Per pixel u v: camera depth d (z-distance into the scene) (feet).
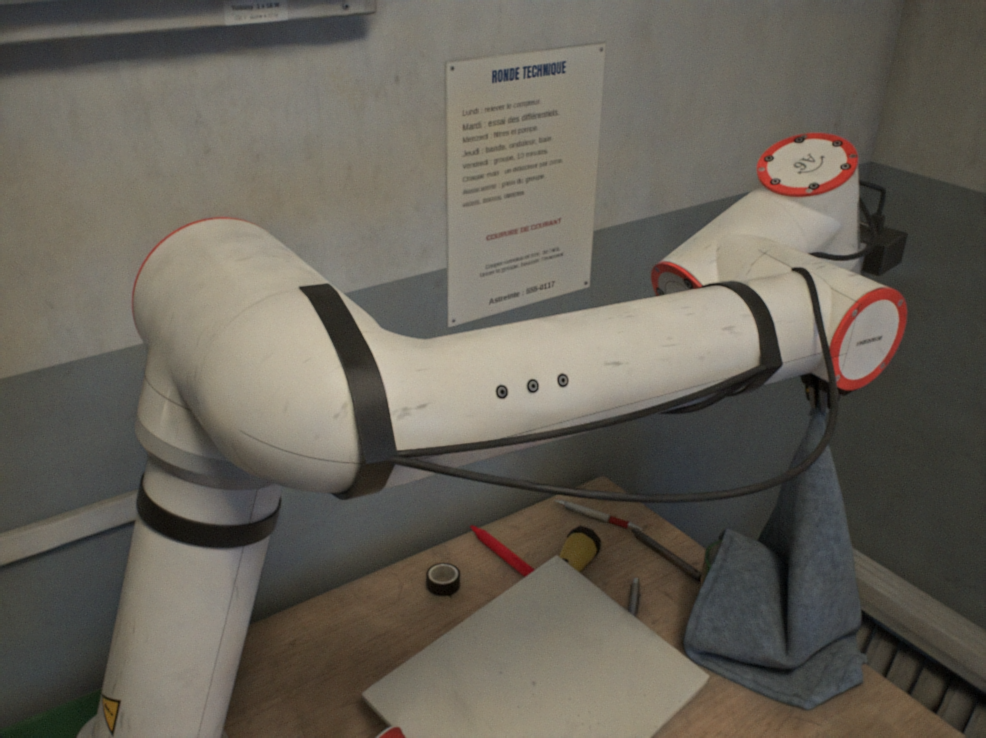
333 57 3.198
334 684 3.644
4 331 2.939
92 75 2.795
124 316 3.138
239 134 3.117
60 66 2.738
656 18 3.936
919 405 5.361
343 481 1.718
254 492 2.084
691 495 1.701
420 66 3.398
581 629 3.749
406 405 1.678
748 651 3.645
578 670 3.591
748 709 3.567
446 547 4.361
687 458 5.326
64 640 3.493
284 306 1.743
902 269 5.222
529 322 1.924
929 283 5.114
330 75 3.217
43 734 3.338
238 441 1.724
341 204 3.435
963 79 4.683
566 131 3.891
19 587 3.307
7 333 2.947
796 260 2.389
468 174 3.696
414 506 4.249
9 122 2.720
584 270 4.268
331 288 1.809
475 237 3.838
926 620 5.485
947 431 5.262
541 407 1.824
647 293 4.580
